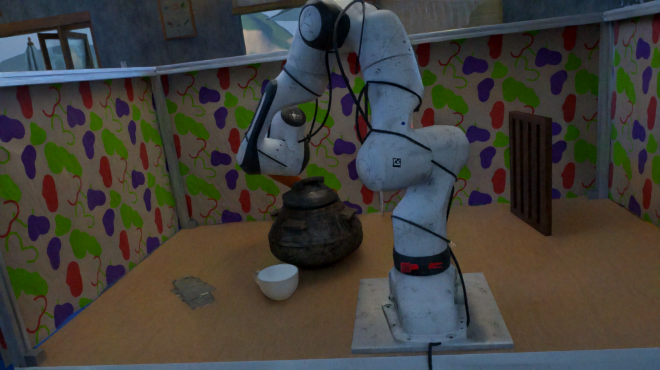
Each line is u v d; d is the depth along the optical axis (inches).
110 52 273.55
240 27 262.40
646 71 52.13
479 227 58.68
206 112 68.24
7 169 41.13
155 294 50.50
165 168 69.26
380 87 35.96
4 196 40.66
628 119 57.28
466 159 38.08
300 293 46.92
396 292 37.98
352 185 68.46
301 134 48.62
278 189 70.12
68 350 41.33
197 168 70.62
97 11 268.09
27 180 43.47
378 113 36.07
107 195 55.18
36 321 43.03
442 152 36.15
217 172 70.61
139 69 61.40
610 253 47.60
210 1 258.75
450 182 37.04
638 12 49.75
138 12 265.32
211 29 262.74
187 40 266.06
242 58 64.03
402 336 36.16
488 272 46.67
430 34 60.55
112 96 57.64
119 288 53.10
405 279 37.67
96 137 54.02
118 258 56.23
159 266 58.21
